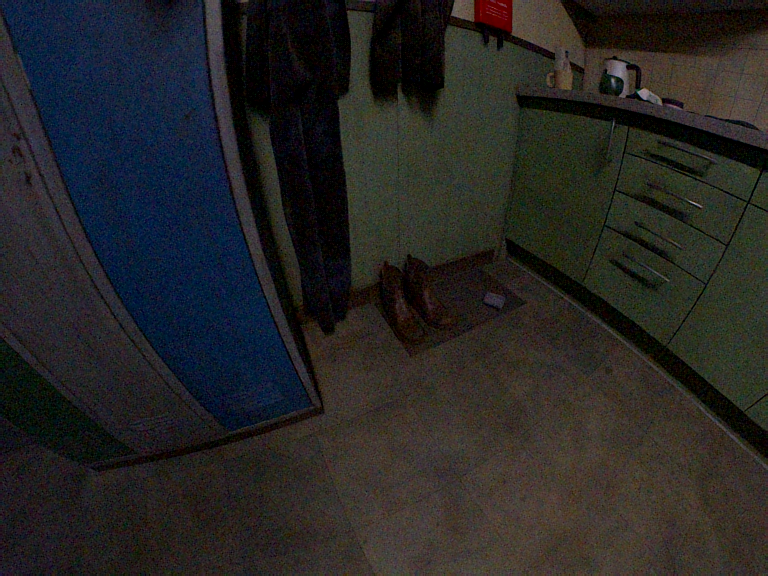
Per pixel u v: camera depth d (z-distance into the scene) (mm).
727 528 250
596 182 805
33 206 170
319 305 903
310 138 653
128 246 288
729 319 441
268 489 538
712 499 323
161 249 320
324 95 571
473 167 1056
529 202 1137
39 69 108
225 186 330
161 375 415
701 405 561
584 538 383
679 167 504
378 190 927
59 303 244
